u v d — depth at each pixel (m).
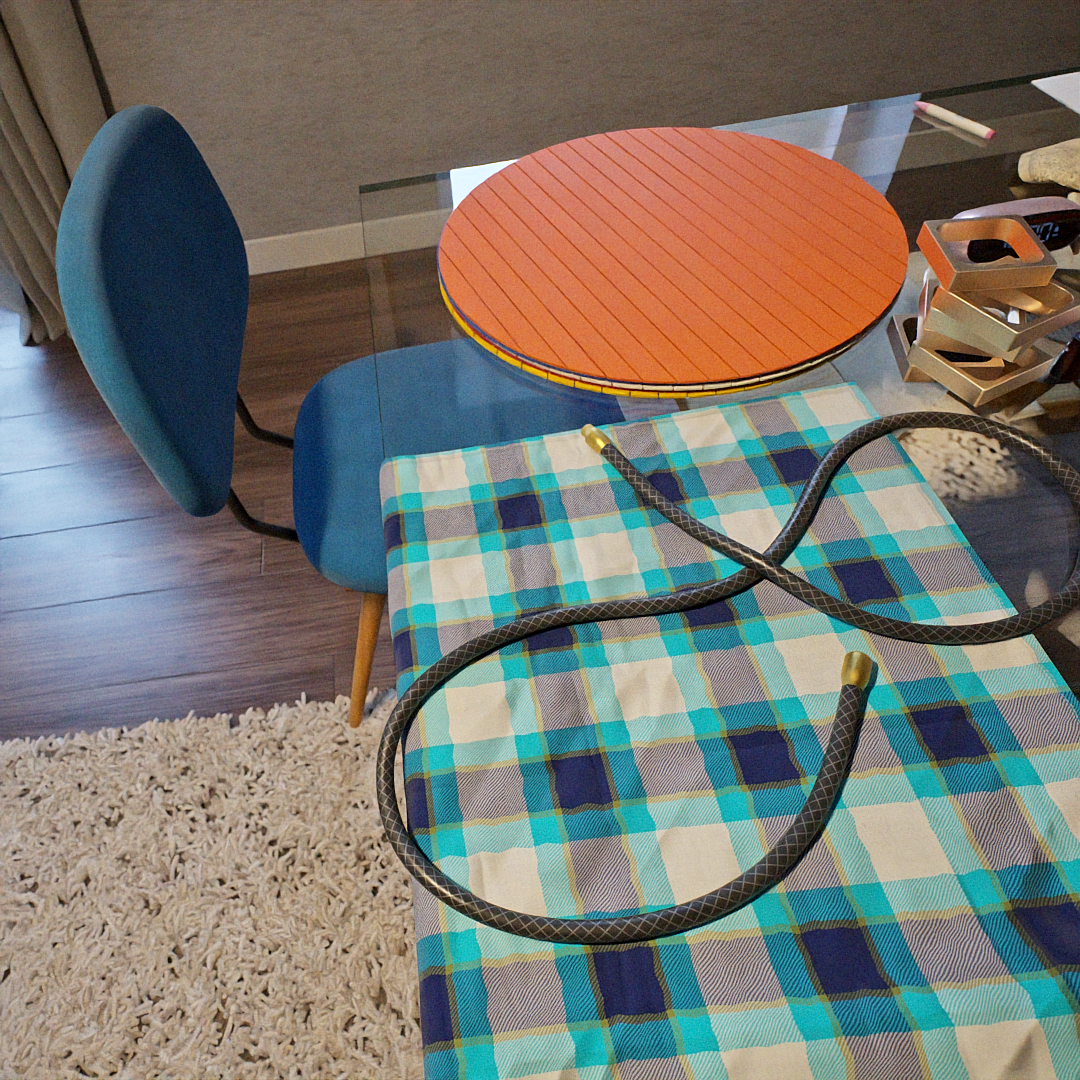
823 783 0.394
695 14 1.745
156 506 1.637
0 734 1.345
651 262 0.670
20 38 1.584
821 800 0.389
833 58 1.841
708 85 1.864
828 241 0.657
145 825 1.190
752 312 0.614
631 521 0.523
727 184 0.730
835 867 0.378
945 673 0.431
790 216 0.686
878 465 0.526
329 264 2.120
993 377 0.555
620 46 1.782
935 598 0.460
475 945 0.376
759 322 0.605
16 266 1.915
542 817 0.411
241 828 1.166
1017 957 0.343
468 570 0.515
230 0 1.652
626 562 0.503
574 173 0.776
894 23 1.794
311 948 1.055
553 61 1.795
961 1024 0.326
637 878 0.386
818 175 0.720
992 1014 0.327
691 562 0.497
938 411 0.537
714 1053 0.334
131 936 1.094
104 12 1.650
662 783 0.414
